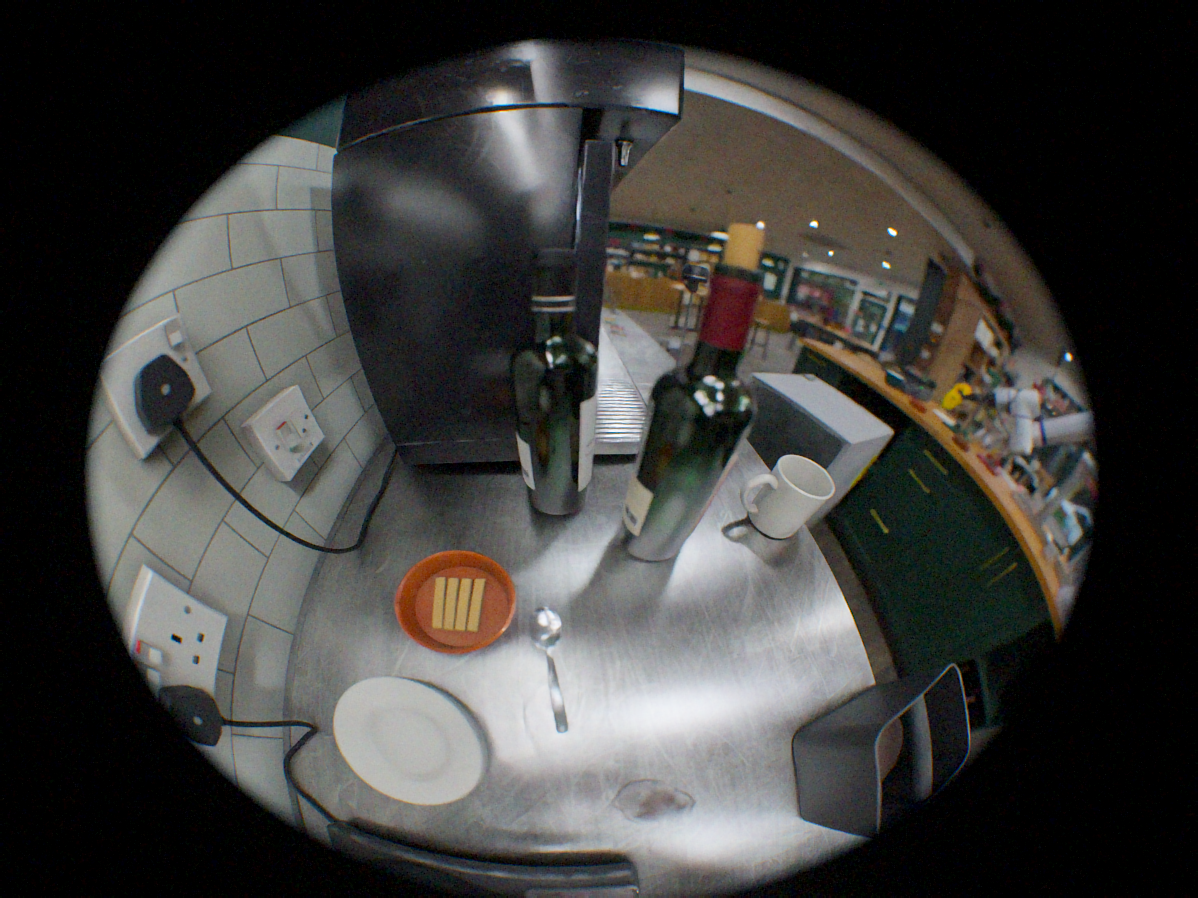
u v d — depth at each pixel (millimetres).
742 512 364
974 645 307
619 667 218
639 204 3905
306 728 102
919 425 780
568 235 190
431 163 103
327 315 248
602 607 265
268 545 183
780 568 297
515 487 382
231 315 100
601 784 124
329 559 266
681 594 277
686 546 323
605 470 415
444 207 147
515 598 241
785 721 156
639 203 3822
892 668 699
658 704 188
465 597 250
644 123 96
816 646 216
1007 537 318
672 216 4657
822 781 71
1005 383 1239
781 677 196
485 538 319
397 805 69
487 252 194
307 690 138
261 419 165
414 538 308
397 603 219
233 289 87
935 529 694
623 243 6170
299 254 148
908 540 840
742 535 335
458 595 256
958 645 391
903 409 841
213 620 74
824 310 3971
